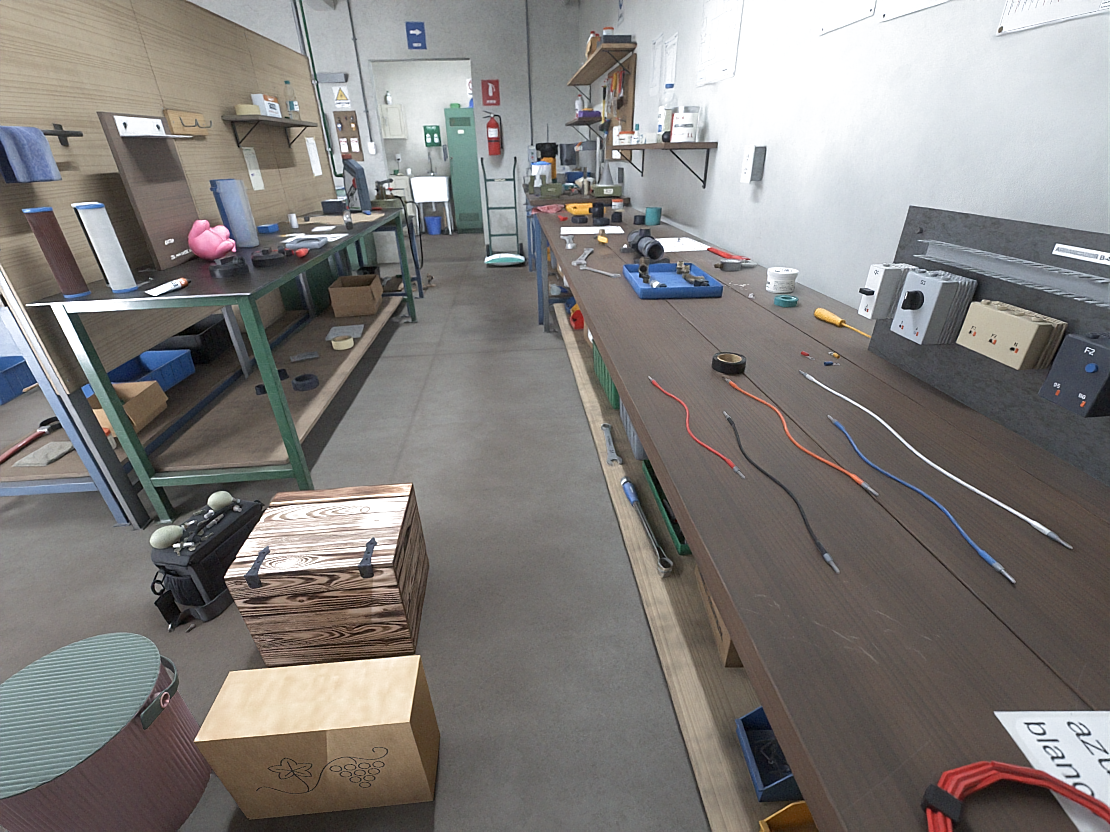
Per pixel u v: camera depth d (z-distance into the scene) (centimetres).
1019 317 59.7
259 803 96.9
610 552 165.6
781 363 89.0
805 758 31.9
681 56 227.1
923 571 45.0
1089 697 34.2
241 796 95.1
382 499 138.4
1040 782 28.6
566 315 330.0
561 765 108.1
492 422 246.4
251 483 204.1
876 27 107.6
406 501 137.4
